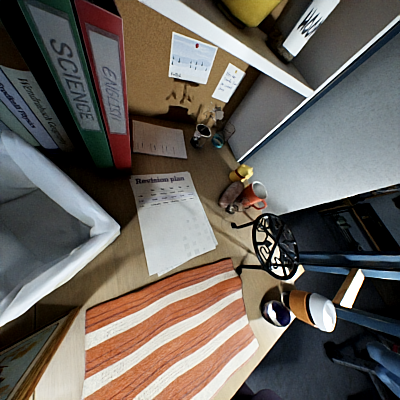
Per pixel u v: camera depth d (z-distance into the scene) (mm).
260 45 275
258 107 511
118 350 251
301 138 841
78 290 260
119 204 350
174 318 306
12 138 194
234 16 230
